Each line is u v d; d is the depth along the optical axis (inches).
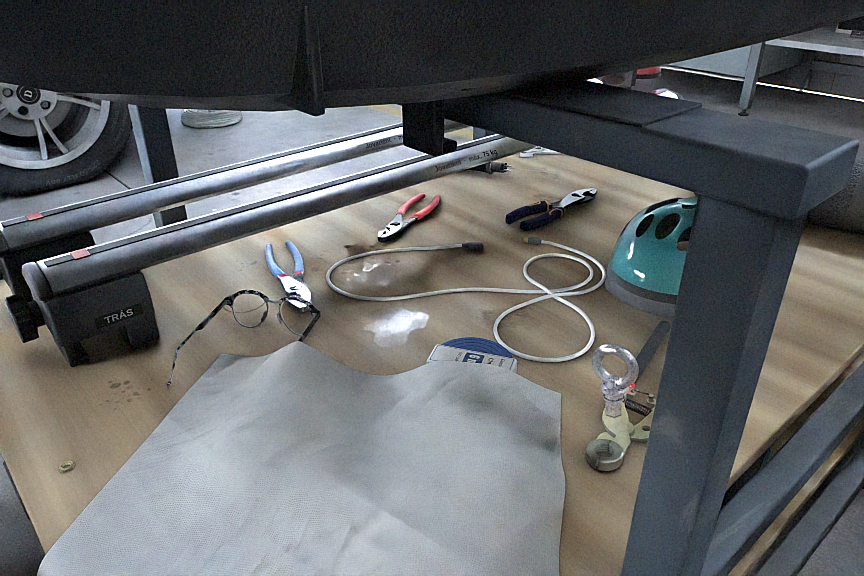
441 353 27.39
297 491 21.34
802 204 11.19
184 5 10.36
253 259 37.31
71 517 21.42
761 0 15.89
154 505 21.76
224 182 36.55
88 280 27.47
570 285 34.41
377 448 22.96
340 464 21.68
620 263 31.07
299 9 10.74
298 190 34.64
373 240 39.34
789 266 13.23
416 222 41.57
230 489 21.68
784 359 28.59
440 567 18.42
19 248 30.72
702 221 12.91
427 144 16.00
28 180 83.06
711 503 15.98
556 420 25.14
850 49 99.90
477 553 18.70
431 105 15.42
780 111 116.72
